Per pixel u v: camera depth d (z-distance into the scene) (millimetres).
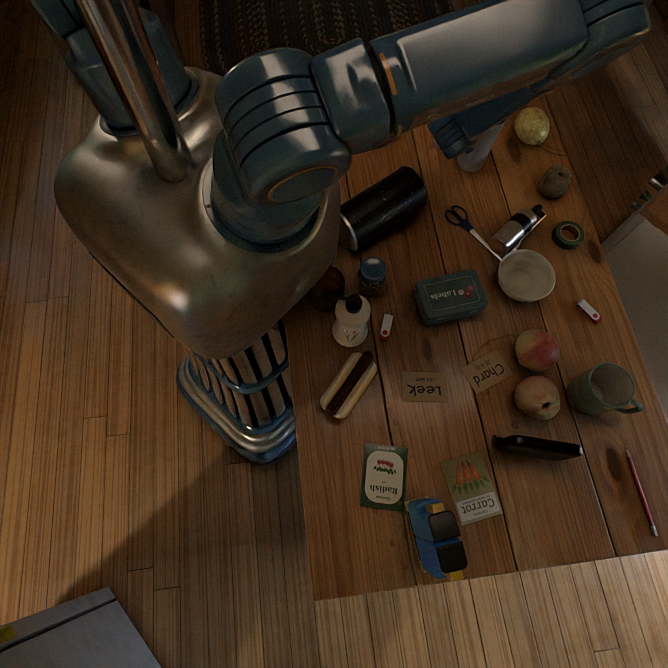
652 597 1472
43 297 1832
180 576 1489
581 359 977
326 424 928
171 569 1496
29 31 2345
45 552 1512
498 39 437
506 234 1026
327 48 2303
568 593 1476
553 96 2207
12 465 1607
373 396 948
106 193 634
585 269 1052
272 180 432
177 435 1646
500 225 1091
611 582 1487
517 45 440
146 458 1618
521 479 891
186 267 602
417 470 897
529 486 887
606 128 2141
